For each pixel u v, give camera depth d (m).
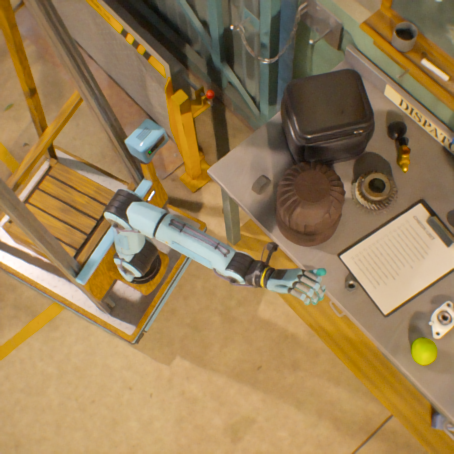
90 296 2.627
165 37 3.354
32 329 2.954
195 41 3.252
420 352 1.934
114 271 2.577
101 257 2.494
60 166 2.865
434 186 2.185
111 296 2.819
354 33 2.269
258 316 2.951
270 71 2.717
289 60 2.743
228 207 2.439
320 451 2.744
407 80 2.209
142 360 2.894
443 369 1.975
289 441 2.761
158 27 3.358
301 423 2.785
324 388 2.834
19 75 2.357
